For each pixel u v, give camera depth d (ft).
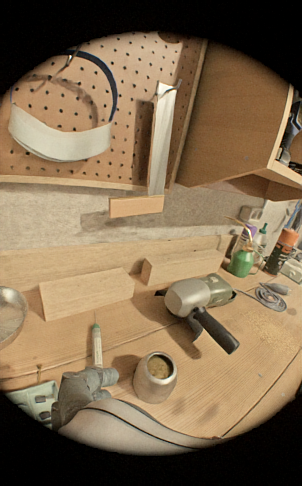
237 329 1.398
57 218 1.254
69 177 1.101
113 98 0.924
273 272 2.314
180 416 0.794
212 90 1.200
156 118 1.073
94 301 1.271
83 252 1.400
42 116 0.874
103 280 1.380
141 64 0.982
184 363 1.067
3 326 0.958
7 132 0.820
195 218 2.023
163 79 1.092
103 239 1.531
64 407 0.214
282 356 1.212
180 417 0.789
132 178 1.326
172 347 1.154
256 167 1.022
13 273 1.178
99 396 0.409
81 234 1.407
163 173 1.285
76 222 1.342
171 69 1.081
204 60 1.207
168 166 1.437
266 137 0.949
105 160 1.167
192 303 1.143
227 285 1.462
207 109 1.261
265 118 0.935
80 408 0.205
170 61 1.049
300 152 2.070
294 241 2.113
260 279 2.216
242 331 1.387
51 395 0.748
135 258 1.718
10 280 1.186
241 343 1.277
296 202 3.472
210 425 0.764
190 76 1.166
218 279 1.483
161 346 1.146
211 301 1.330
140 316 1.334
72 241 1.394
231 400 0.895
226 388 0.958
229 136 1.144
